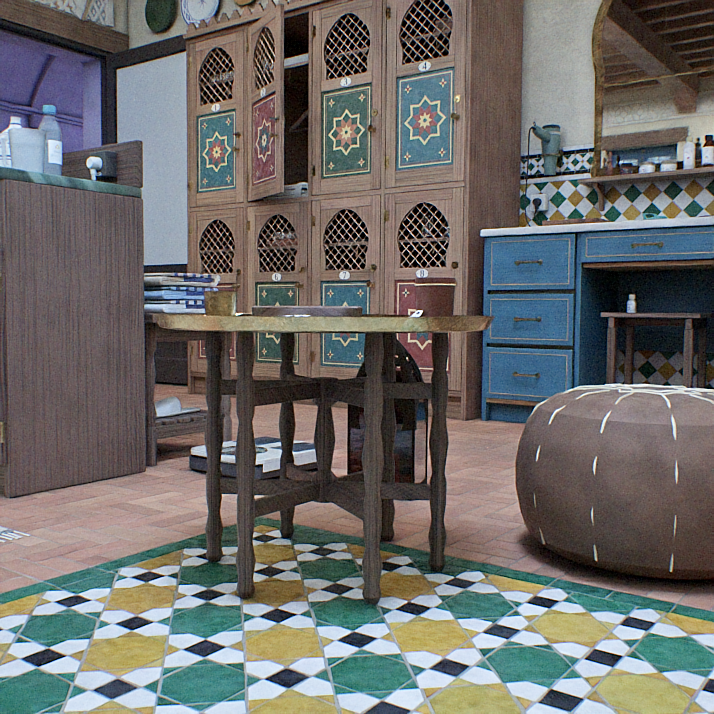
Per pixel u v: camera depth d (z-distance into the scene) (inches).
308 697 38.53
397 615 48.95
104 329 86.24
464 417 135.54
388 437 63.97
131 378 89.37
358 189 146.08
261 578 55.53
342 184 148.12
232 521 70.34
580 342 125.68
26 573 56.22
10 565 57.94
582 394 60.00
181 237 192.76
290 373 64.61
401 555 60.93
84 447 84.84
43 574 56.05
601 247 121.97
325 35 148.95
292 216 155.54
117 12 207.77
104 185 85.52
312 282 153.26
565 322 125.81
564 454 56.03
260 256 165.97
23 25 186.62
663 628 47.22
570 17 141.92
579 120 141.83
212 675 40.79
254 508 51.59
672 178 131.53
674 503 51.96
